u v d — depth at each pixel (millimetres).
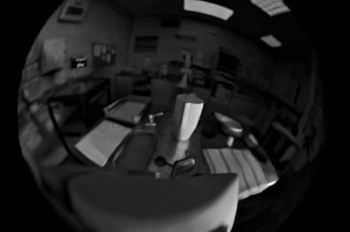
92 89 618
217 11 1218
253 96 2565
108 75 2131
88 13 556
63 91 485
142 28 2199
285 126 1260
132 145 404
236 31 1847
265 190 699
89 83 757
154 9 1581
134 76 2416
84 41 942
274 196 489
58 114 635
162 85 2440
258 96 2697
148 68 2841
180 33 2221
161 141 469
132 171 61
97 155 296
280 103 1846
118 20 1490
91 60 1370
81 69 1190
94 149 315
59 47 393
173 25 2099
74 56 854
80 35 761
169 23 2071
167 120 654
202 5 1165
